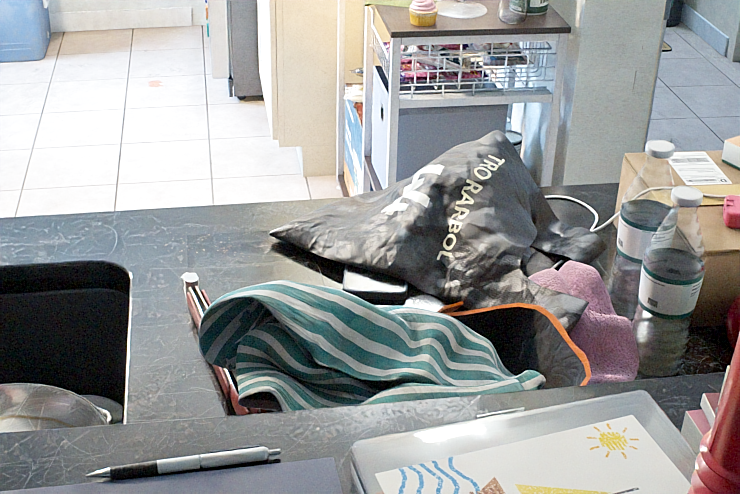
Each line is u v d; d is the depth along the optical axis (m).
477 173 1.309
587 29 2.349
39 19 4.292
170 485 0.757
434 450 0.803
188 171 3.530
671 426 0.831
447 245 1.286
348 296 1.023
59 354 1.365
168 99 4.038
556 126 2.464
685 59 4.559
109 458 0.784
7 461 0.777
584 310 1.129
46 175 3.484
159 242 1.354
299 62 3.307
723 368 1.155
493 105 2.465
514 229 1.274
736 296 1.170
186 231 1.379
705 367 1.156
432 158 2.506
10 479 0.761
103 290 1.332
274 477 0.767
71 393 1.211
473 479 0.720
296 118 3.402
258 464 0.784
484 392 0.975
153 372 1.125
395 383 1.046
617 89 2.438
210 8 3.809
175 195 3.385
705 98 4.190
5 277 1.303
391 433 0.818
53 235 1.362
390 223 1.305
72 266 1.310
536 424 0.831
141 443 0.800
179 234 1.372
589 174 2.543
